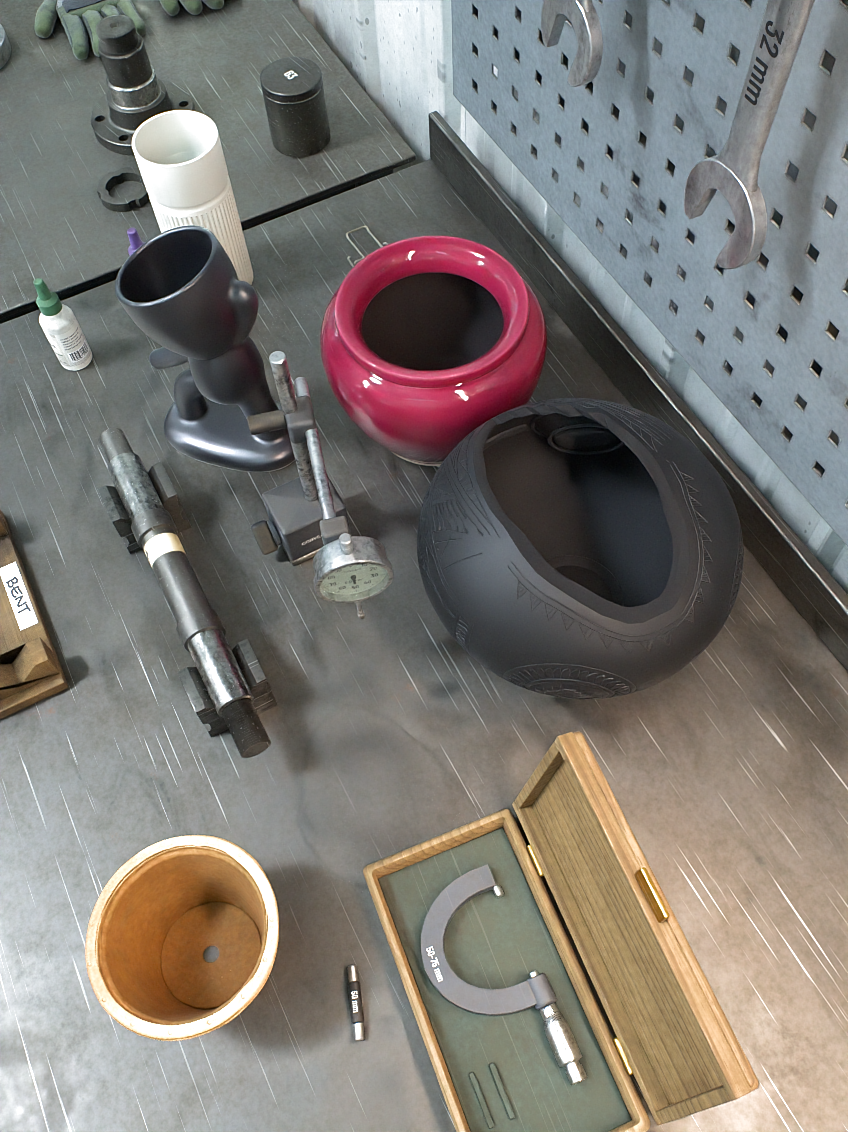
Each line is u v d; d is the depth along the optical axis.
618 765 0.813
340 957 0.748
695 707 0.835
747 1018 0.718
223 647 0.806
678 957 0.605
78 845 0.797
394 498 0.949
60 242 1.194
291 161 1.251
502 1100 0.686
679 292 0.826
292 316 1.068
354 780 0.815
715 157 0.633
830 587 0.818
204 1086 0.709
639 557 0.875
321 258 1.109
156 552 0.849
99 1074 0.715
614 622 0.691
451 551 0.727
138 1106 0.704
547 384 1.010
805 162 0.633
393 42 1.291
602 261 0.919
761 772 0.806
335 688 0.855
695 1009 0.590
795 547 0.838
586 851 0.698
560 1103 0.687
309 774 0.818
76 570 0.922
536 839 0.750
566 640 0.696
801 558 0.834
